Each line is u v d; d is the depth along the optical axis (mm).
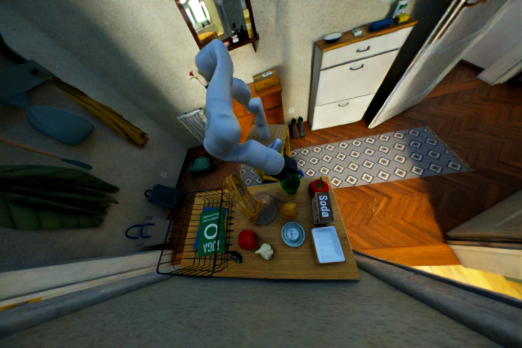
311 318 245
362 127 1651
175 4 869
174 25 963
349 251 412
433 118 1447
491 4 790
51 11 848
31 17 863
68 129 912
